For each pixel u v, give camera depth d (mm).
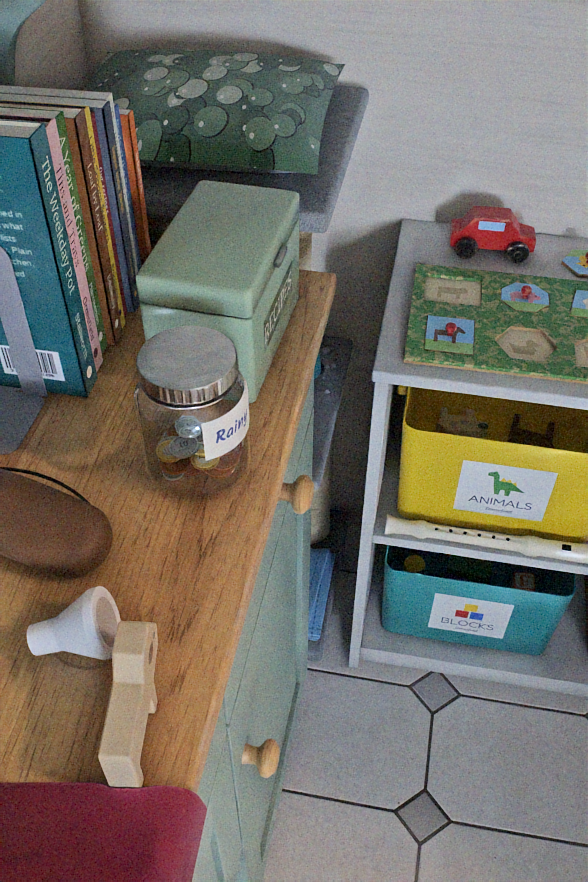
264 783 1159
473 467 1186
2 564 643
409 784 1405
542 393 1016
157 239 1273
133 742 493
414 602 1443
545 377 1031
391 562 1630
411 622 1491
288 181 962
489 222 1180
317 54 1146
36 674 578
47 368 753
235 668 742
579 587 1601
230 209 770
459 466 1191
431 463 1198
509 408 1448
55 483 701
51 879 476
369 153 1234
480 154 1201
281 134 932
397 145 1217
